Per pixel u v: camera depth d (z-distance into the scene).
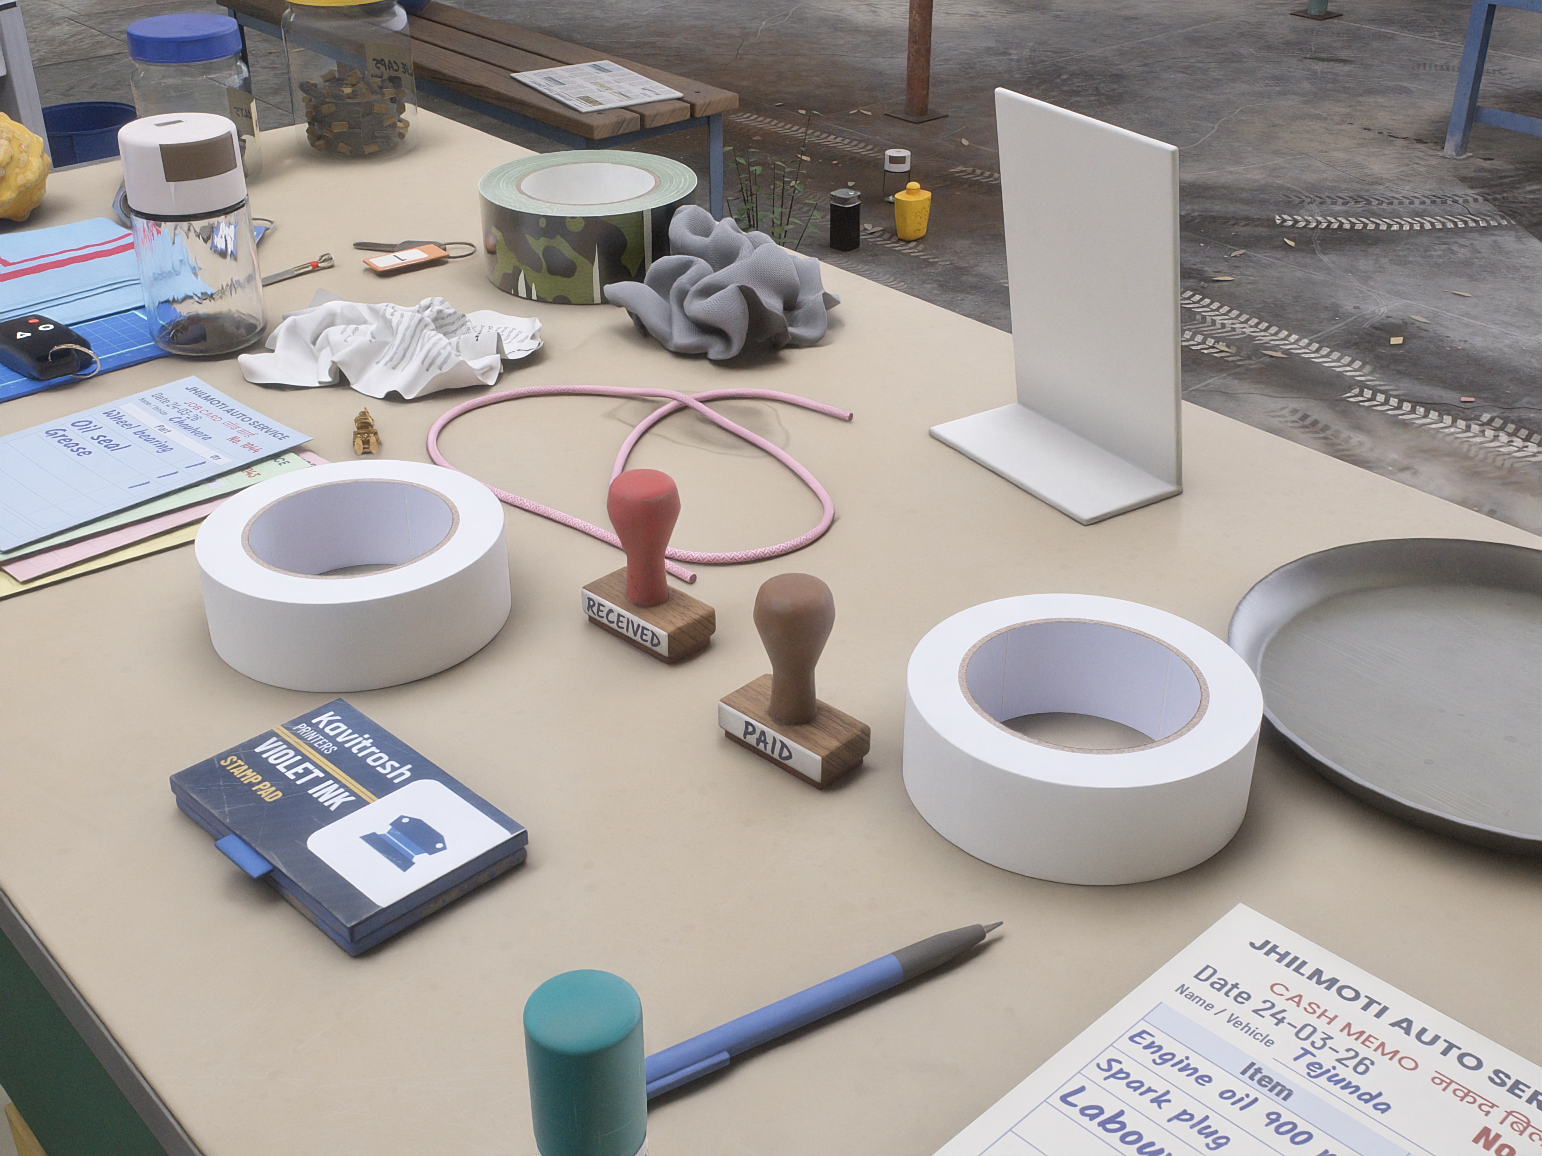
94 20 5.587
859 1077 0.481
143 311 0.964
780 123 4.562
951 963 0.520
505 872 0.556
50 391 0.878
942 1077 0.481
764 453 0.817
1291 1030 0.481
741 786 0.595
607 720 0.629
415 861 0.540
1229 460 0.811
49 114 3.693
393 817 0.559
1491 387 3.108
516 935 0.530
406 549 0.721
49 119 3.696
